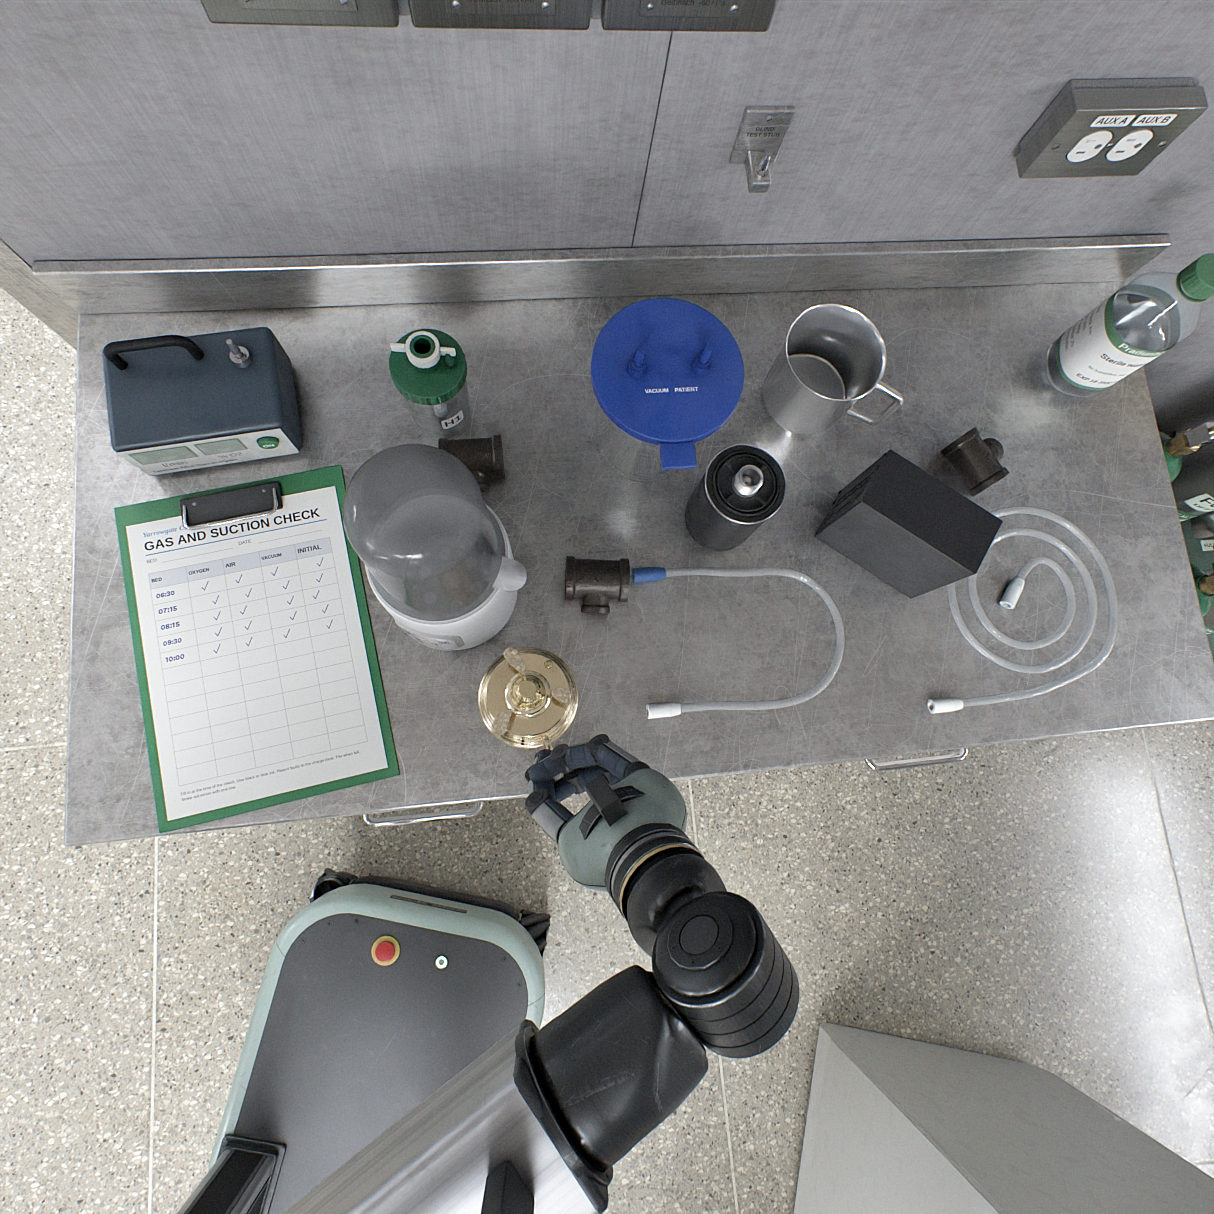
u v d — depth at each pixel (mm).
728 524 709
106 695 724
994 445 837
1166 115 639
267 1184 1178
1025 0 558
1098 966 1653
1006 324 902
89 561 745
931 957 1620
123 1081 1427
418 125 612
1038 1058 1604
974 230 823
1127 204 807
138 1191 1398
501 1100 331
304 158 634
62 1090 1415
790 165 698
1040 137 665
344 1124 1220
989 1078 1432
